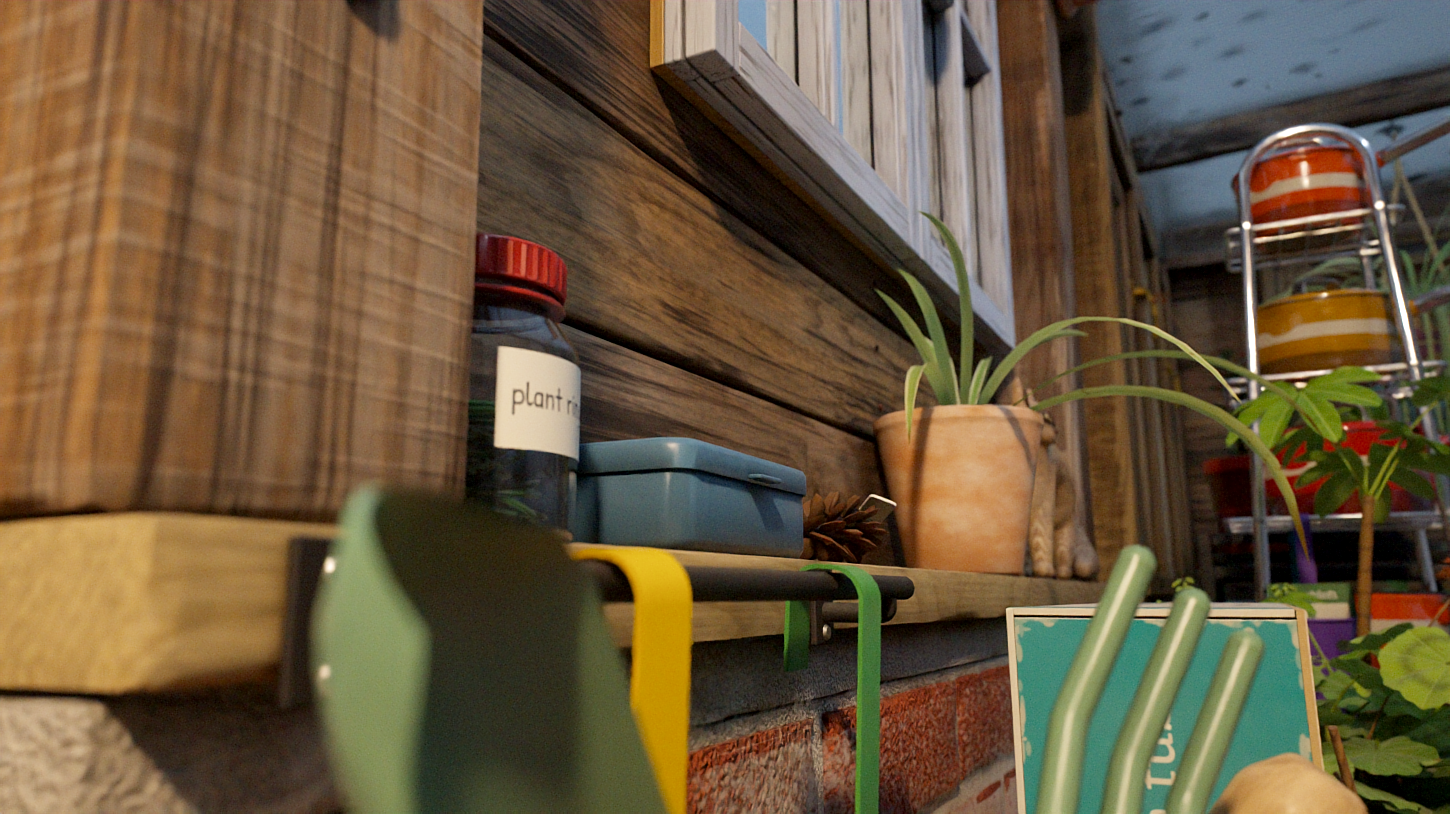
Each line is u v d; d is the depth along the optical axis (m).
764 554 0.420
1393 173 2.901
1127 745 0.231
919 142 0.932
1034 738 0.397
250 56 0.220
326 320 0.231
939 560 0.790
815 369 0.775
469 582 0.121
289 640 0.188
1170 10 2.053
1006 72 1.372
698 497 0.365
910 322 0.822
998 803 0.700
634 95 0.565
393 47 0.258
